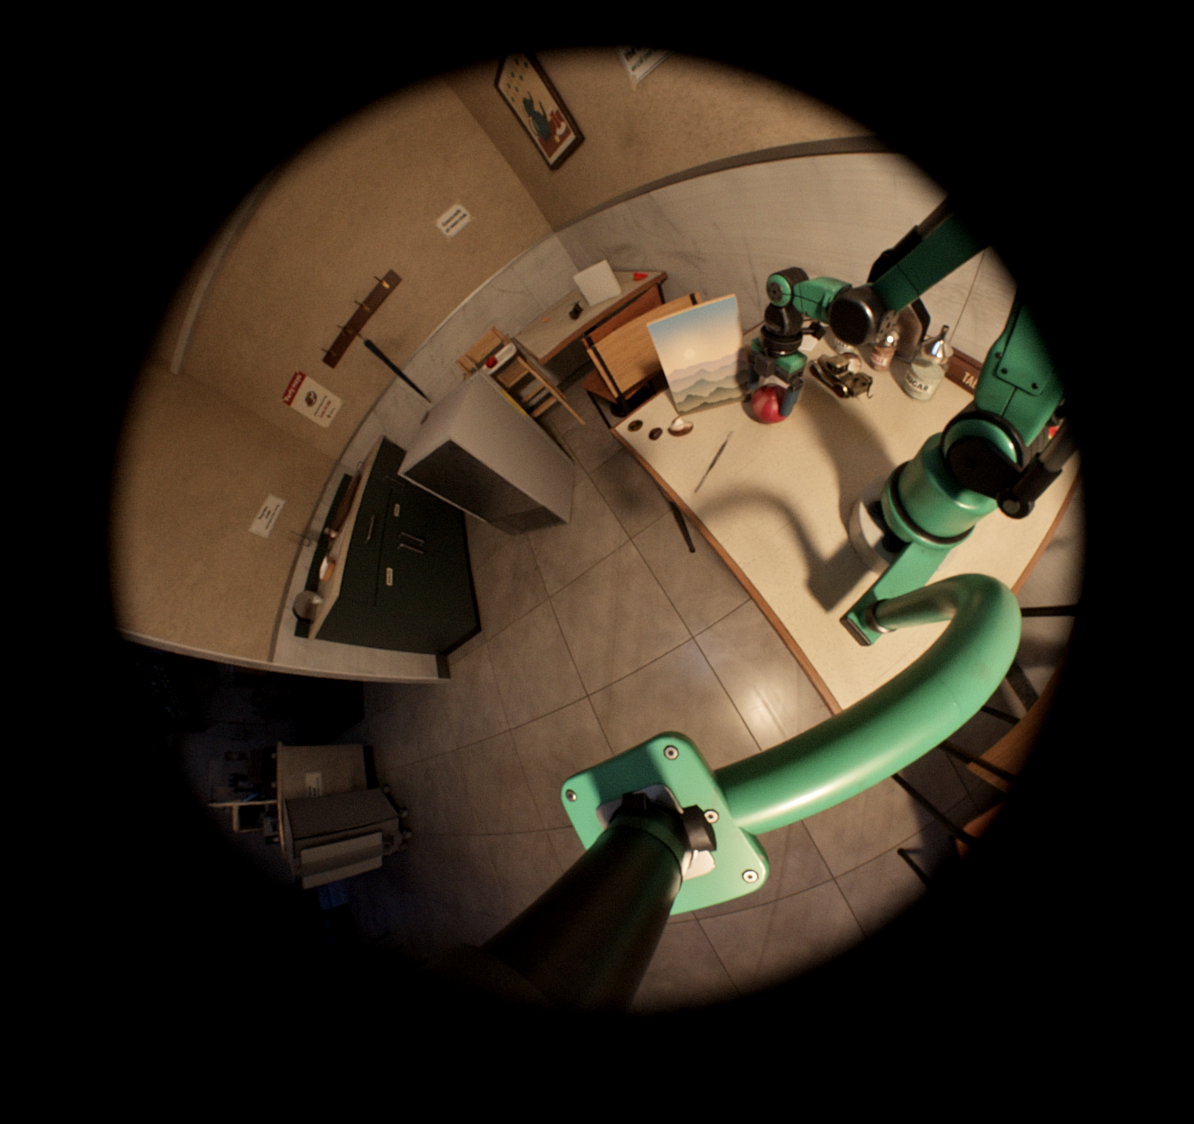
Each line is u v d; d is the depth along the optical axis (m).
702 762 0.066
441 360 1.611
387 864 1.165
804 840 0.485
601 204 0.746
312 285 0.839
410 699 1.731
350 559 1.005
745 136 0.227
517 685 1.312
